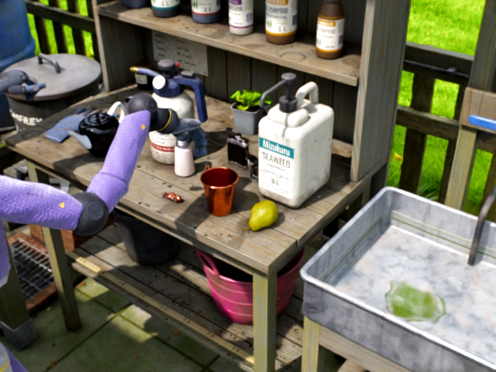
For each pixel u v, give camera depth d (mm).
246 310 1998
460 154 1697
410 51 2051
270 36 1787
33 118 2420
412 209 1739
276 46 1779
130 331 2481
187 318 2087
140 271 2281
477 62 1553
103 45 2177
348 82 1616
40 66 2502
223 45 1819
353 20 1760
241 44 1796
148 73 1786
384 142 1836
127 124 1427
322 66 1661
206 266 1957
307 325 1564
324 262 1560
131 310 2575
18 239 2901
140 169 1846
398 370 1437
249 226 1615
